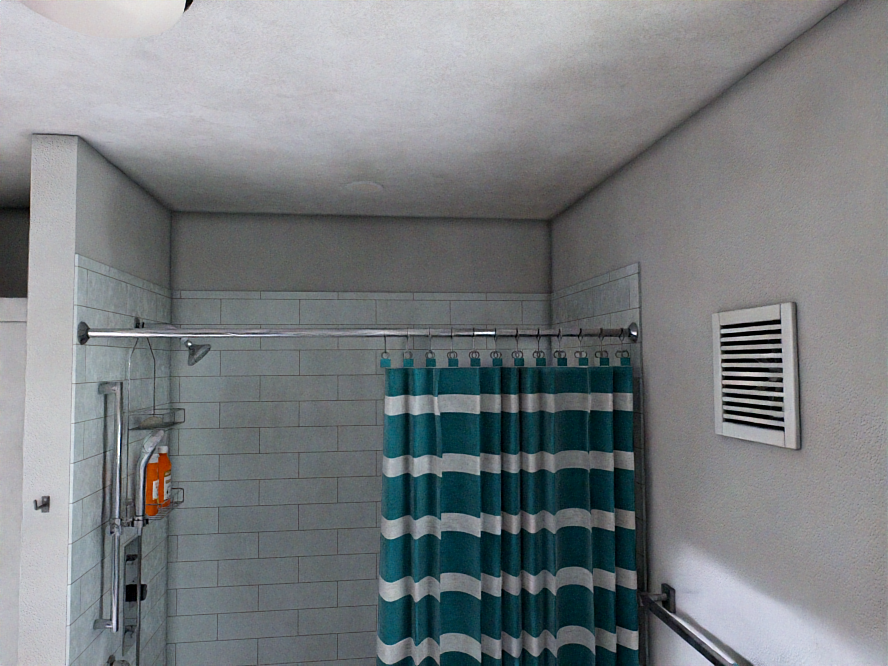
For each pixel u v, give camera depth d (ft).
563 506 5.896
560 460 5.870
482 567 5.740
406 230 8.695
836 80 3.608
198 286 8.306
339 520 8.361
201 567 8.112
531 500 5.695
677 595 5.401
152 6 3.073
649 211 5.923
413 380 5.586
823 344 3.708
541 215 8.661
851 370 3.498
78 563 5.478
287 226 8.492
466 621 5.703
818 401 3.748
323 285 8.514
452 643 5.749
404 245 8.681
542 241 8.935
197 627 8.069
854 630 3.476
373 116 5.139
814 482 3.781
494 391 5.705
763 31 3.849
